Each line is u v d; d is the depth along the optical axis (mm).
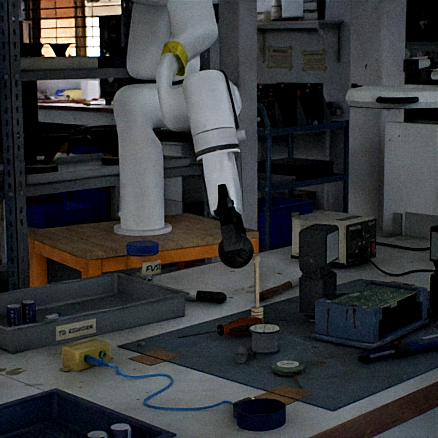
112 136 3515
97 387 1320
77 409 1157
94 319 1551
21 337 1472
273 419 1166
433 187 2301
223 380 1343
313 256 1584
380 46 2441
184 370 1387
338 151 6829
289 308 1705
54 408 1186
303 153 7042
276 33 7085
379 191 2494
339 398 1265
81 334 1539
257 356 1440
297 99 5544
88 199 7578
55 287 1728
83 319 1538
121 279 1794
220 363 1410
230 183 1664
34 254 2213
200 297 1759
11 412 1145
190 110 1709
